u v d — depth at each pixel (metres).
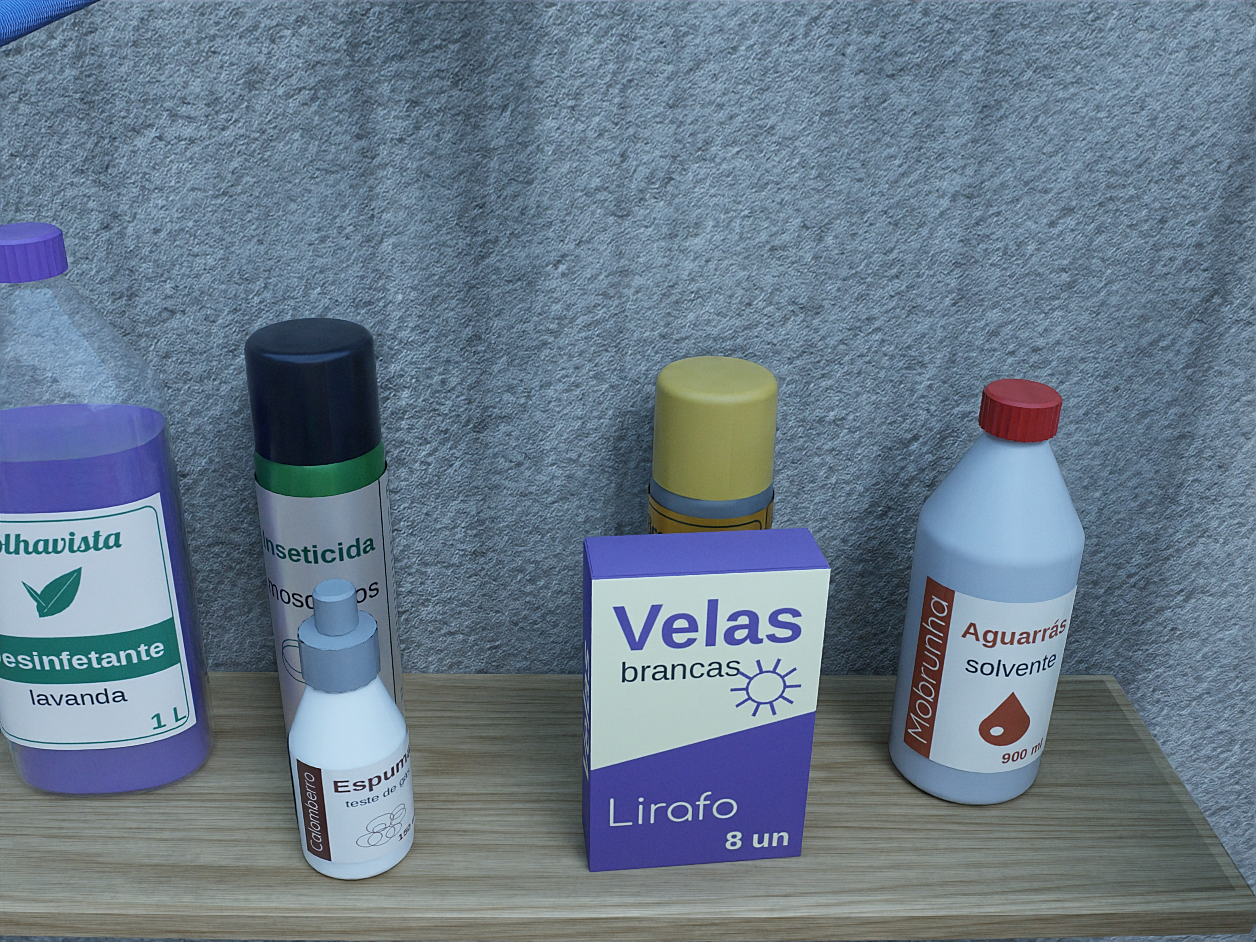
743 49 0.545
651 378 0.611
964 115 0.559
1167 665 0.690
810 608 0.496
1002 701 0.554
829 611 0.670
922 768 0.585
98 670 0.544
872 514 0.645
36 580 0.522
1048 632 0.544
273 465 0.535
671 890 0.532
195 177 0.564
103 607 0.532
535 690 0.666
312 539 0.544
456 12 0.536
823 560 0.494
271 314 0.593
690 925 0.524
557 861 0.547
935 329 0.603
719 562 0.491
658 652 0.496
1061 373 0.614
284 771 0.599
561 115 0.556
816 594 0.494
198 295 0.588
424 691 0.663
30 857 0.540
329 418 0.524
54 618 0.531
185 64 0.543
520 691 0.664
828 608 0.669
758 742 0.522
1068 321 0.602
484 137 0.559
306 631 0.501
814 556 0.497
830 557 0.655
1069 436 0.628
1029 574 0.527
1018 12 0.541
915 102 0.557
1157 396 0.620
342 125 0.556
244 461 0.625
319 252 0.580
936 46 0.546
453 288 0.589
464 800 0.583
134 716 0.558
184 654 0.564
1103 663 0.688
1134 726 0.645
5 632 0.534
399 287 0.588
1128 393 0.619
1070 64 0.550
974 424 0.625
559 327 0.598
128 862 0.539
